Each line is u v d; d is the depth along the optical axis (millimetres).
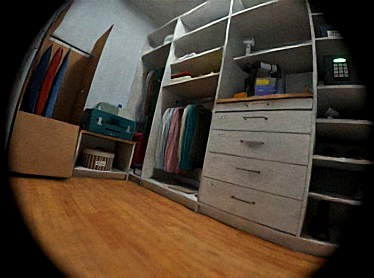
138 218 898
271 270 583
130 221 836
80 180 1393
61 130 1258
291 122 920
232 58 1464
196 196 1348
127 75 2277
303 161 839
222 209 1076
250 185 996
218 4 1661
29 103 1115
